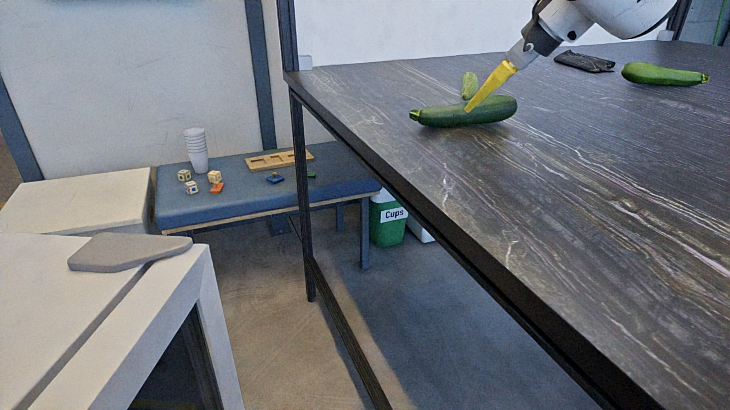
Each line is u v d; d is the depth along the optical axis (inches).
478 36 55.76
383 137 29.26
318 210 82.80
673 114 34.10
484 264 18.11
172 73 62.46
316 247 76.15
